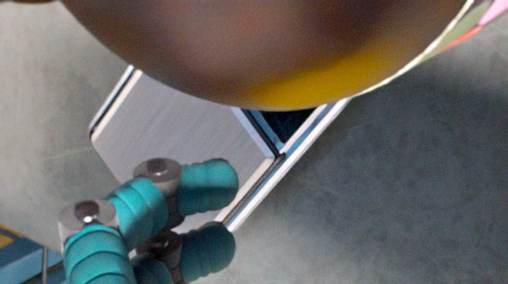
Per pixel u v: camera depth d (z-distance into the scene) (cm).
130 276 22.8
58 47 40.0
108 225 24.1
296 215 36.7
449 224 33.7
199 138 35.3
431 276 34.6
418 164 33.7
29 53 40.8
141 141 36.6
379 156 34.3
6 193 43.8
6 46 41.4
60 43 39.9
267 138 34.2
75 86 40.1
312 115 32.9
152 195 25.4
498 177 32.4
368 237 35.4
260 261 38.1
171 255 26.1
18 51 41.1
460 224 33.5
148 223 25.2
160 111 35.8
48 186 42.4
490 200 32.8
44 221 43.1
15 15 40.6
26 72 41.2
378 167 34.4
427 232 34.2
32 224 43.6
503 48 31.2
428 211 34.0
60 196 42.3
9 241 139.1
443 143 33.0
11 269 85.5
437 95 32.6
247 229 37.9
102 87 39.5
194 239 26.6
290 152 33.9
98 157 40.6
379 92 33.6
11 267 85.4
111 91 39.3
